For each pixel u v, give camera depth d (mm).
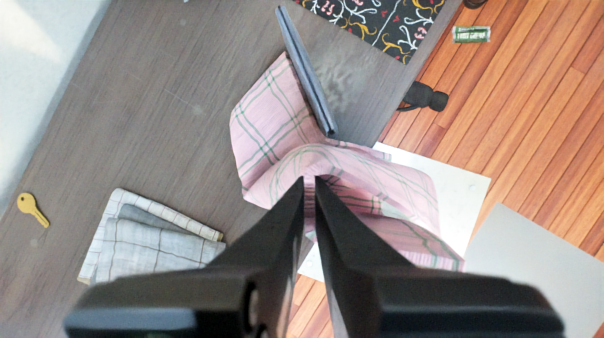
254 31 335
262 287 63
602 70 1021
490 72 1059
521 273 1064
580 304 1045
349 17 322
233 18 338
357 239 82
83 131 361
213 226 346
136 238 339
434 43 316
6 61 311
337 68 327
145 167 353
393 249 78
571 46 1029
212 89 342
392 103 321
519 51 1047
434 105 1069
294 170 156
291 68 277
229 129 341
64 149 364
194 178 347
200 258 334
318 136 277
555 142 1042
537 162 1050
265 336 64
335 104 328
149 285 50
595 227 1035
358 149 297
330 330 1143
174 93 347
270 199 255
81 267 365
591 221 1036
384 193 170
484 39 1054
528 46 1044
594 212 1034
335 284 87
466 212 1067
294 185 115
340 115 327
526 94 1048
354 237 83
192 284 50
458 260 115
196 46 343
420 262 116
